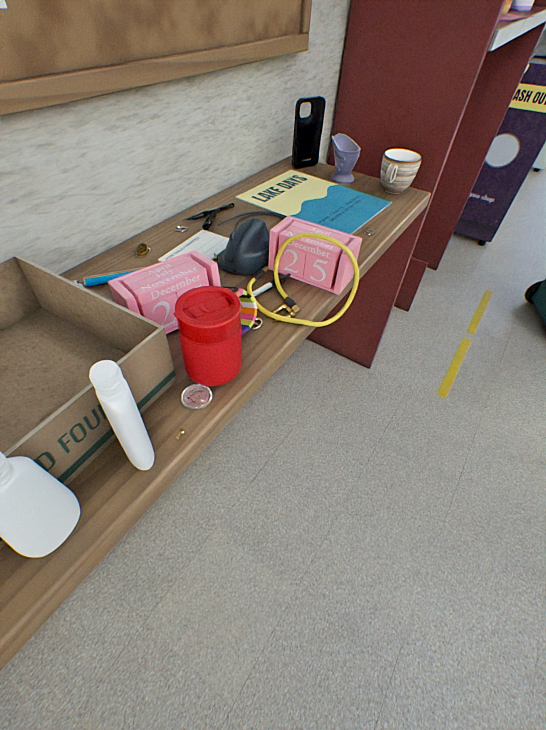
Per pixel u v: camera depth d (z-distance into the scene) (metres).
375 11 0.933
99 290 0.587
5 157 0.489
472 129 1.757
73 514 0.336
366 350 1.634
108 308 0.436
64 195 0.572
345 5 0.951
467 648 1.009
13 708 0.904
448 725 0.908
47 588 0.310
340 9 0.941
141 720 0.895
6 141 0.483
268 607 1.055
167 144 0.687
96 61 0.511
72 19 0.469
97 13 0.489
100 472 0.381
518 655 1.005
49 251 0.591
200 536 1.180
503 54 1.559
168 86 0.637
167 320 0.504
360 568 1.132
